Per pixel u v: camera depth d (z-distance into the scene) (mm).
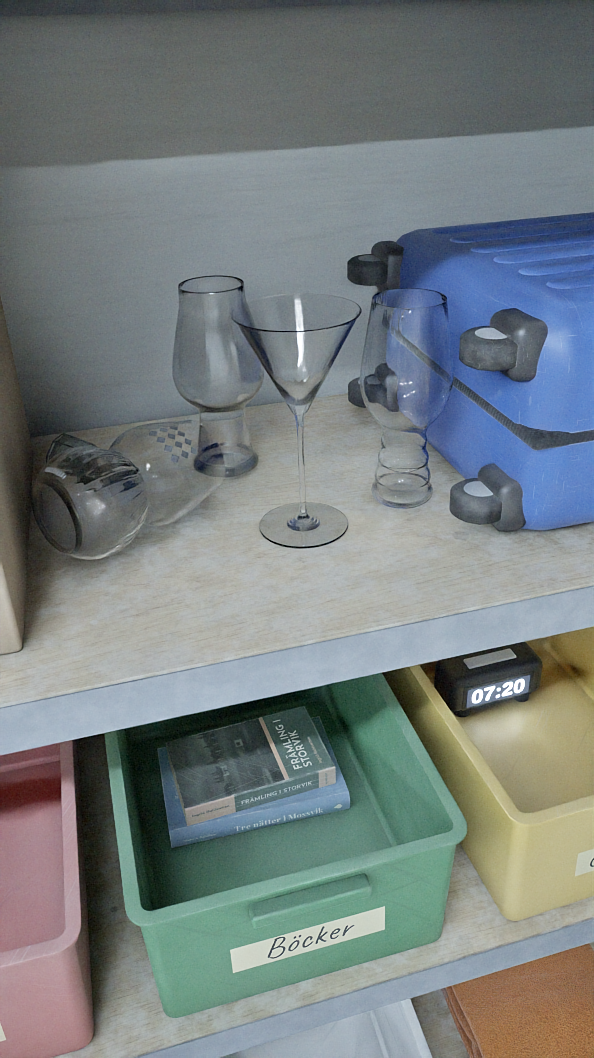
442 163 919
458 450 771
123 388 942
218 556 705
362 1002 841
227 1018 809
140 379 943
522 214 973
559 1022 1154
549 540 708
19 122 793
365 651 620
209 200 872
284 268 927
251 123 848
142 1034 799
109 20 774
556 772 1050
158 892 924
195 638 610
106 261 873
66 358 909
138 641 610
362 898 759
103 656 596
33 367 904
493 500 677
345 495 789
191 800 960
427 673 1213
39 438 927
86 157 822
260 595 654
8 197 820
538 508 676
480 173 936
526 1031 1146
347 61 845
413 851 763
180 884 931
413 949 863
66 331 896
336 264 941
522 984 1207
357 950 831
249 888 736
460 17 854
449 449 790
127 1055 783
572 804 802
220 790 971
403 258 827
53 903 916
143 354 930
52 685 572
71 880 749
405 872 786
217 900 727
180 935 741
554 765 1060
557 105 924
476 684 1113
